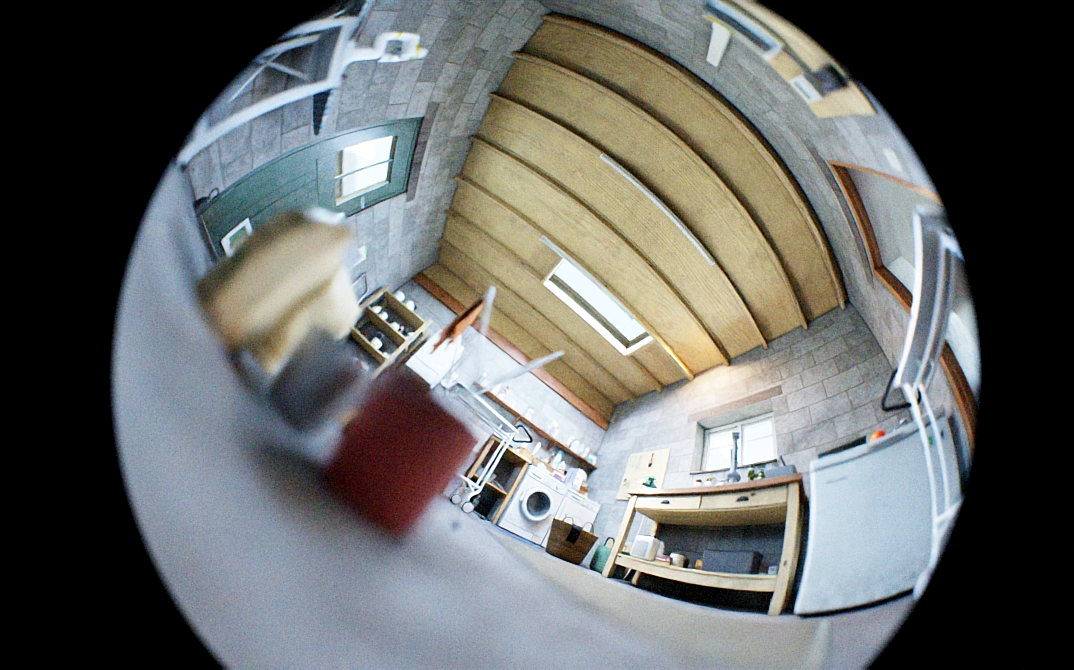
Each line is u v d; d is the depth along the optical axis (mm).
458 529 819
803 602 297
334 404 468
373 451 328
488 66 908
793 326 1889
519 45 738
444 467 403
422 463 368
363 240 1893
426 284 3535
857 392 896
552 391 4075
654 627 346
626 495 2820
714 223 1714
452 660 96
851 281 914
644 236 2201
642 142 1435
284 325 498
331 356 439
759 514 1083
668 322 2855
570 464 3755
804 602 292
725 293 2179
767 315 2033
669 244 2132
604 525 2758
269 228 251
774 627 240
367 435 336
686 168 1448
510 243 2996
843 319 1215
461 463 445
